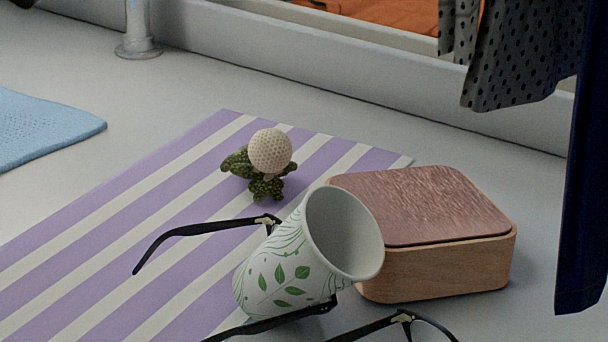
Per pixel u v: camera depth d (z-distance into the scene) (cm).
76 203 97.1
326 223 80.0
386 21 140.4
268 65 128.7
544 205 100.7
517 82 63.7
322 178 103.7
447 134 115.0
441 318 82.9
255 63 129.8
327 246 80.9
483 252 84.3
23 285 84.6
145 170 103.7
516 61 62.7
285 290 76.3
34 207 96.9
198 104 120.1
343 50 121.4
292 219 75.1
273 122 115.3
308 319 82.1
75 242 90.9
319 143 110.8
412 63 116.7
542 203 101.1
